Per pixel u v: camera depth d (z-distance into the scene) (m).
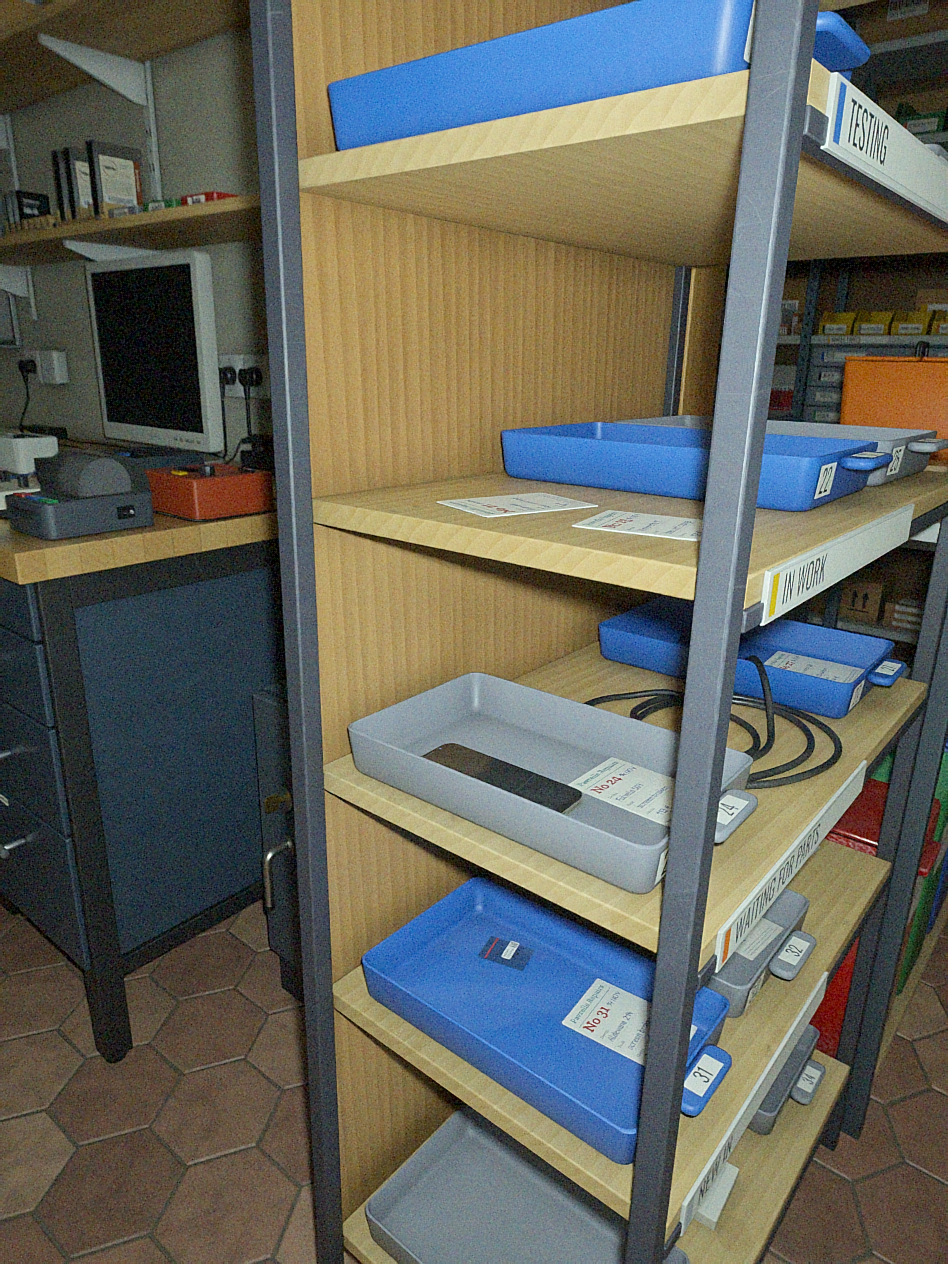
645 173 0.502
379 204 0.621
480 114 0.478
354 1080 0.848
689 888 0.469
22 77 1.799
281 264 0.567
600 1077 0.685
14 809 1.229
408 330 0.686
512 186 0.547
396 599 0.744
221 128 1.614
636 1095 0.669
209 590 1.215
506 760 0.721
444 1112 1.002
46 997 1.387
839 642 0.965
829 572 0.527
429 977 0.792
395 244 0.656
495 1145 0.964
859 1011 1.067
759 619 0.449
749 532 0.414
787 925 0.872
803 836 0.623
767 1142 0.984
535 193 0.569
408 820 0.647
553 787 0.661
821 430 0.924
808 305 2.964
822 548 0.506
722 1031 0.740
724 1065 0.657
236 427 1.802
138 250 1.771
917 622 3.028
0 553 0.988
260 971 1.454
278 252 0.565
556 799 0.643
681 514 0.600
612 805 0.651
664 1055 0.509
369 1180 0.908
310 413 0.627
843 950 0.872
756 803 0.594
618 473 0.691
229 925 1.572
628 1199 0.590
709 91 0.385
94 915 1.171
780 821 0.640
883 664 0.868
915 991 1.436
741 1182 0.935
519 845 0.603
